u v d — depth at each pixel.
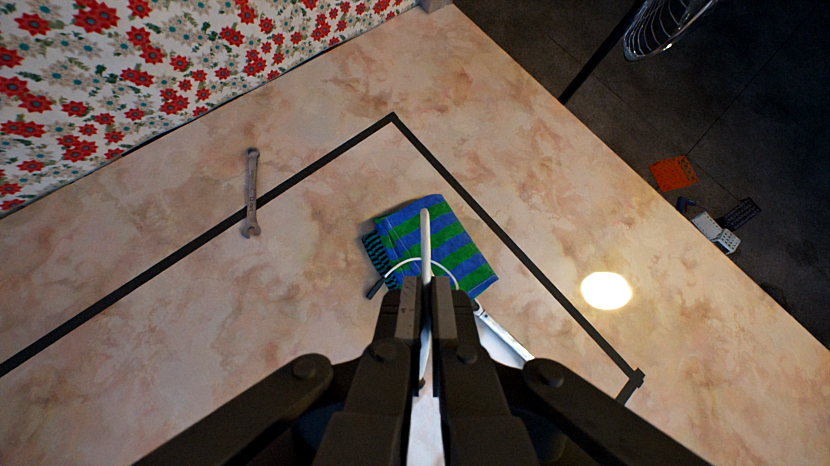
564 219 0.597
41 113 0.409
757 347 0.565
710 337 0.559
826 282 1.620
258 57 0.555
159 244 0.488
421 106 0.638
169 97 0.504
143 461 0.052
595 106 1.801
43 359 0.423
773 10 2.344
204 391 0.435
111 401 0.418
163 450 0.053
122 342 0.441
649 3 0.687
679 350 0.544
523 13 1.973
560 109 0.684
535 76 1.815
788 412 0.534
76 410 0.410
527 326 0.523
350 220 0.541
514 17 1.950
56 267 0.460
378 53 0.668
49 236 0.472
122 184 0.510
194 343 0.452
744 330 0.572
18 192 0.464
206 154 0.545
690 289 0.585
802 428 0.529
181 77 0.494
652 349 0.538
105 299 0.455
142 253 0.481
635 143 1.752
